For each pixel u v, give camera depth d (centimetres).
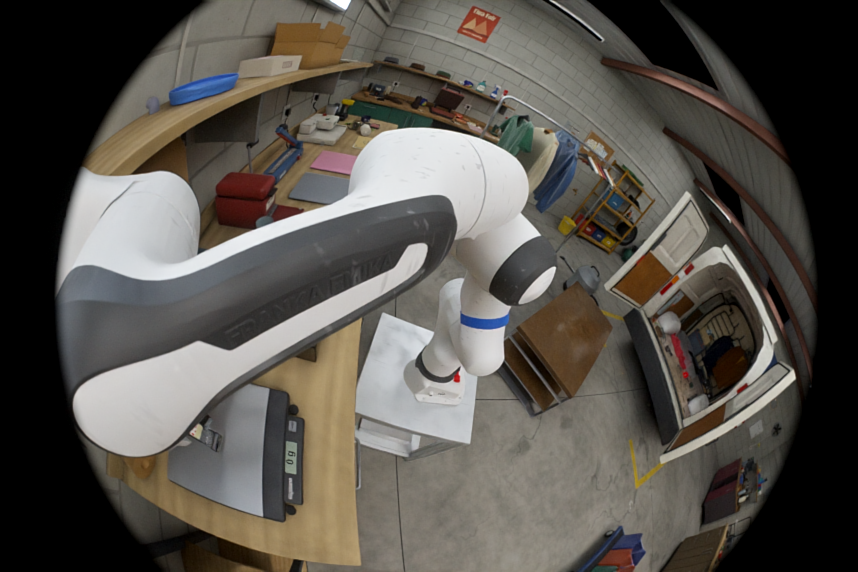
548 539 119.1
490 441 158.0
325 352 62.2
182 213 8.9
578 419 195.5
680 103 142.9
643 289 221.8
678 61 68.8
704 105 95.4
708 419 114.4
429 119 267.6
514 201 24.0
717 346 244.1
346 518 40.1
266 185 64.6
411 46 218.7
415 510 114.7
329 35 48.8
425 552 98.3
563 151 183.6
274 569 53.0
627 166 359.0
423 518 112.7
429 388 80.9
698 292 234.4
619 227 466.1
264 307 7.8
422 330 101.7
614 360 269.6
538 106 294.8
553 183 195.5
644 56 111.2
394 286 14.4
